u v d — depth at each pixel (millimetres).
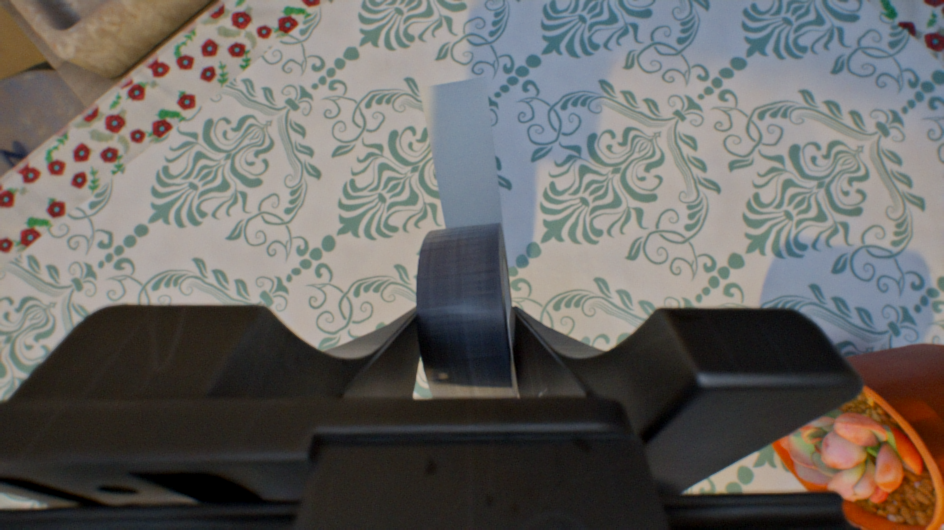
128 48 445
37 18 410
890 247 249
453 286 134
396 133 264
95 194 263
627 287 248
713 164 257
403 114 265
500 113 264
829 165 254
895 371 185
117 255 258
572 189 256
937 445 156
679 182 256
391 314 251
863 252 249
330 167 262
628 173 255
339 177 261
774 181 252
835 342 243
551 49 268
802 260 249
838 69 261
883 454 168
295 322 251
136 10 421
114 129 269
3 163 709
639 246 251
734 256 249
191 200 261
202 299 254
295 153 264
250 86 270
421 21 272
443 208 197
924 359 192
